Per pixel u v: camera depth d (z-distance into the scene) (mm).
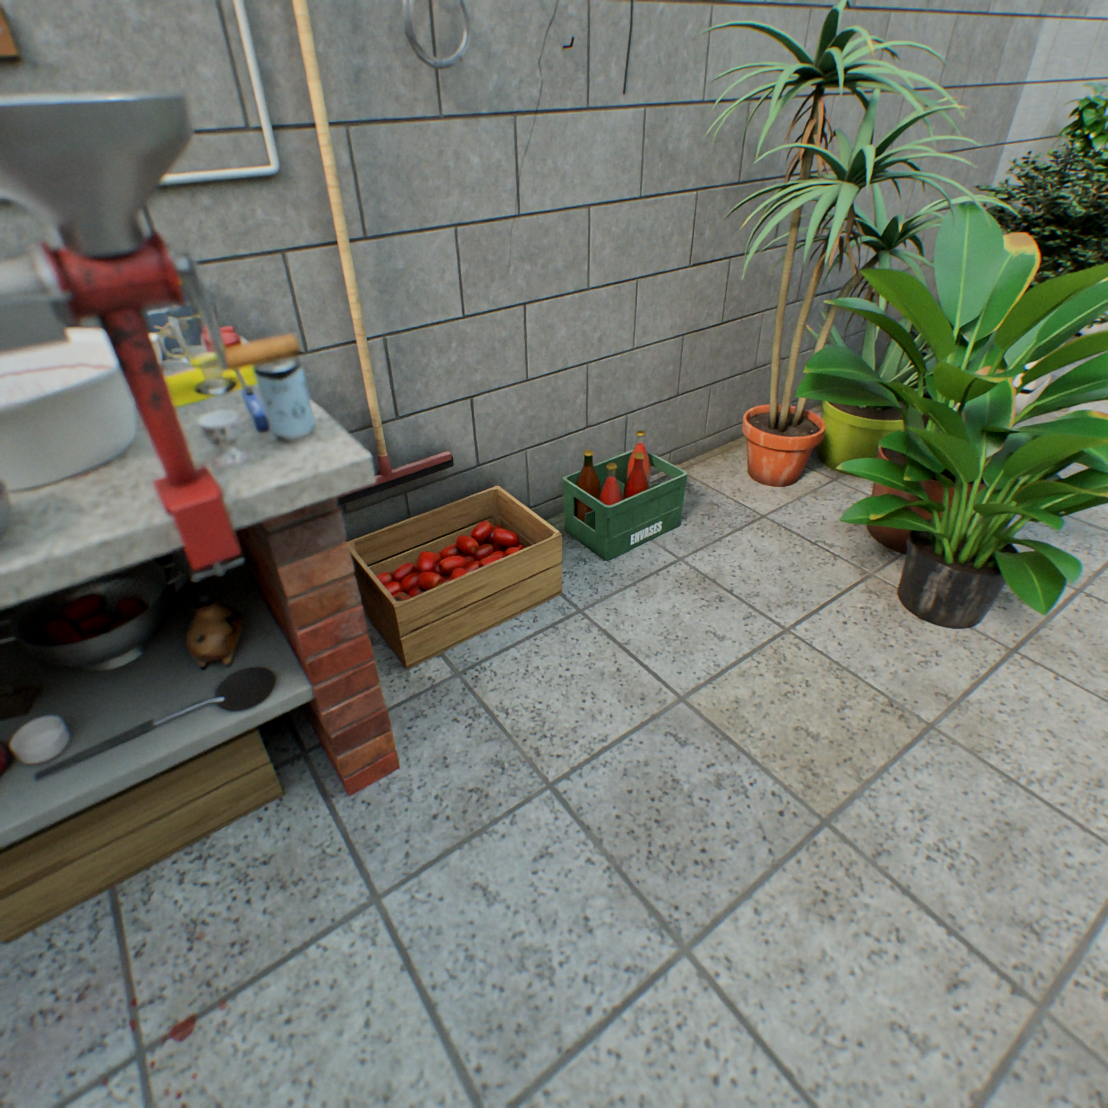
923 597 1760
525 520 1922
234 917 1199
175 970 1129
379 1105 973
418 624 1636
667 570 2004
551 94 1584
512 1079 994
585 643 1755
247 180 1302
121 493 876
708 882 1228
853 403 1757
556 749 1480
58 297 662
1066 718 1514
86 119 571
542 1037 1037
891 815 1330
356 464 945
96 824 1163
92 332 1040
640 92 1723
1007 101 2750
